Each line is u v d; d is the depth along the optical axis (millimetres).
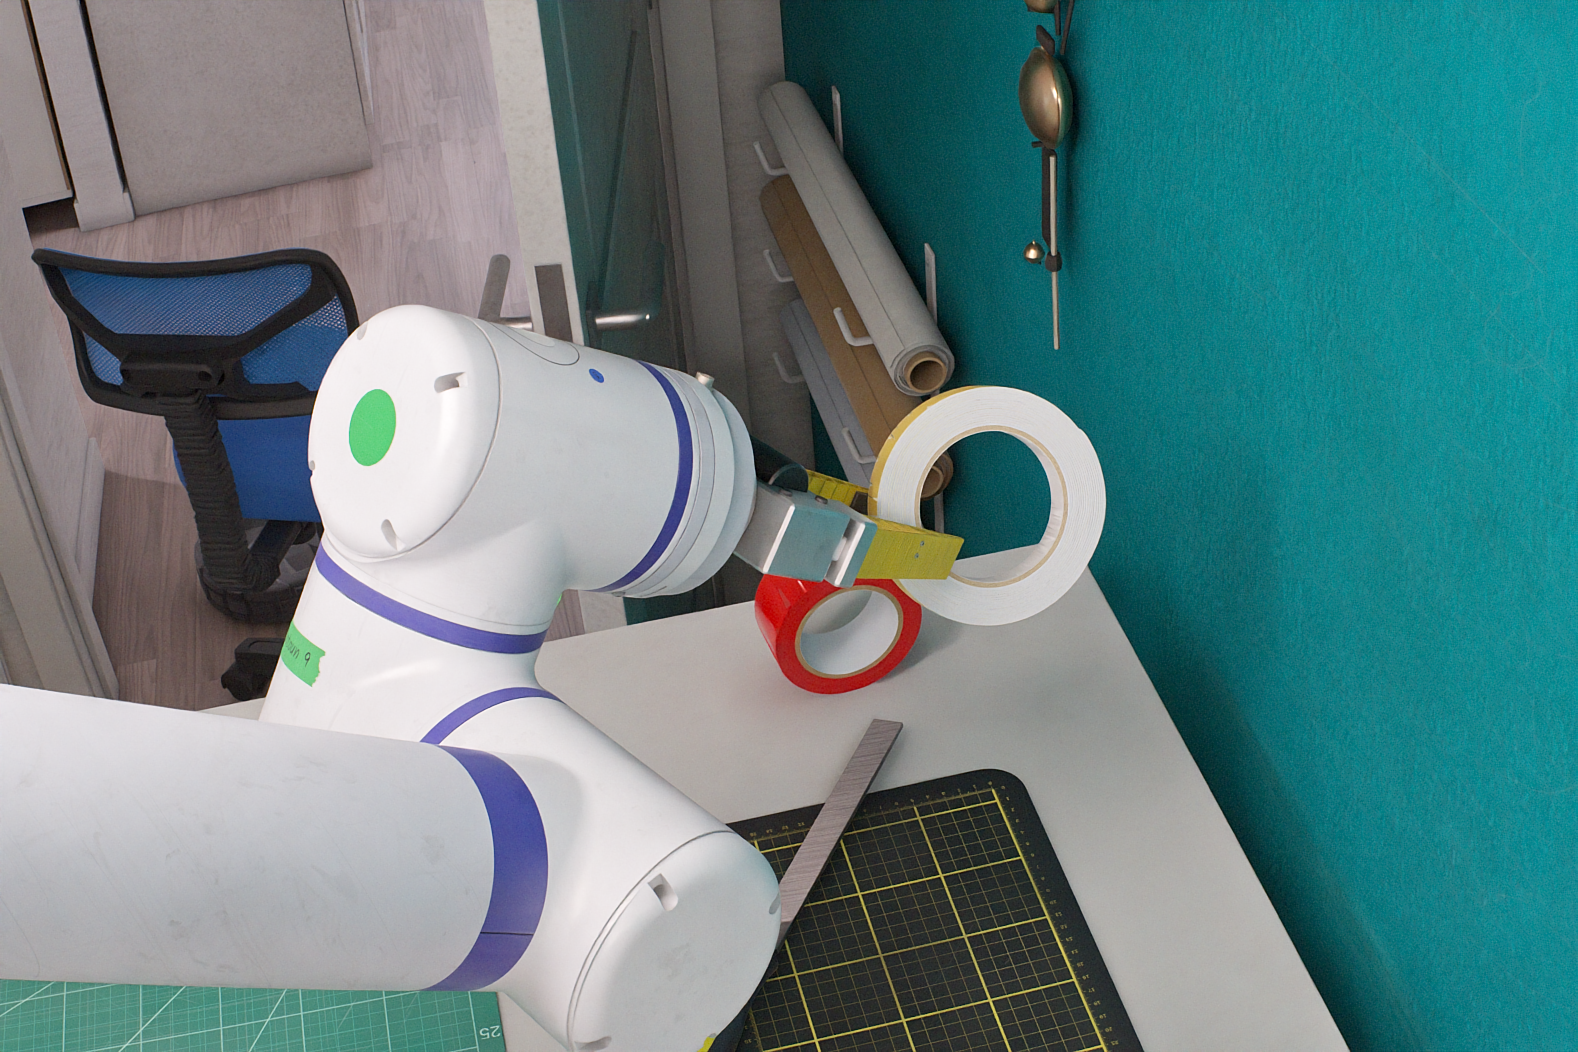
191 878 559
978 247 1748
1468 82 844
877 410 2004
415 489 737
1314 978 1260
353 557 768
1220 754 1369
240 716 1337
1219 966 1130
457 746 738
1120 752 1273
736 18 2458
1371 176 963
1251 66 1079
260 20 3972
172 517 3270
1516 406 866
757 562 885
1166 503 1383
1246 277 1155
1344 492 1077
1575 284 793
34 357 3012
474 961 665
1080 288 1480
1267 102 1069
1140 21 1235
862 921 1169
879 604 1337
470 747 737
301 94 4096
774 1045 1100
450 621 769
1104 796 1243
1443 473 953
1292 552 1170
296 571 3054
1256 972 1125
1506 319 859
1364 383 1023
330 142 4181
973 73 1647
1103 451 1505
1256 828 1323
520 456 753
